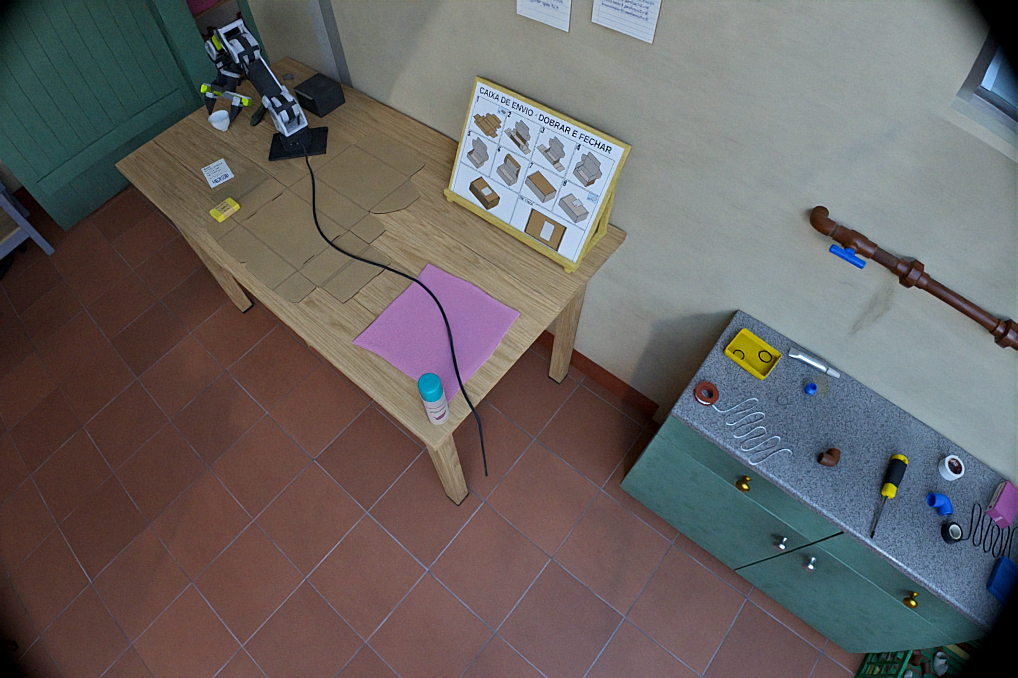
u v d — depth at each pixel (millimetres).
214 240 1366
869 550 993
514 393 2023
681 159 1074
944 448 1035
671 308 1430
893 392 1087
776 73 817
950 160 708
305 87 1609
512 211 1305
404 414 1079
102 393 2078
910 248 852
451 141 1546
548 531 1744
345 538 1751
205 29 3069
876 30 665
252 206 1426
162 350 2184
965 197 725
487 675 1516
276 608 1631
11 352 2206
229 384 2085
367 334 1183
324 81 1622
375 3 1356
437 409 993
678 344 1520
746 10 777
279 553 1727
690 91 951
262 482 1863
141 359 2163
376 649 1563
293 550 1732
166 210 1441
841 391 1122
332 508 1807
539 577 1667
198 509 1812
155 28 2412
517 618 1602
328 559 1715
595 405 1984
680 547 1697
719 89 908
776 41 780
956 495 978
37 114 2173
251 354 2158
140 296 2350
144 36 2391
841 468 1029
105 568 1695
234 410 2022
